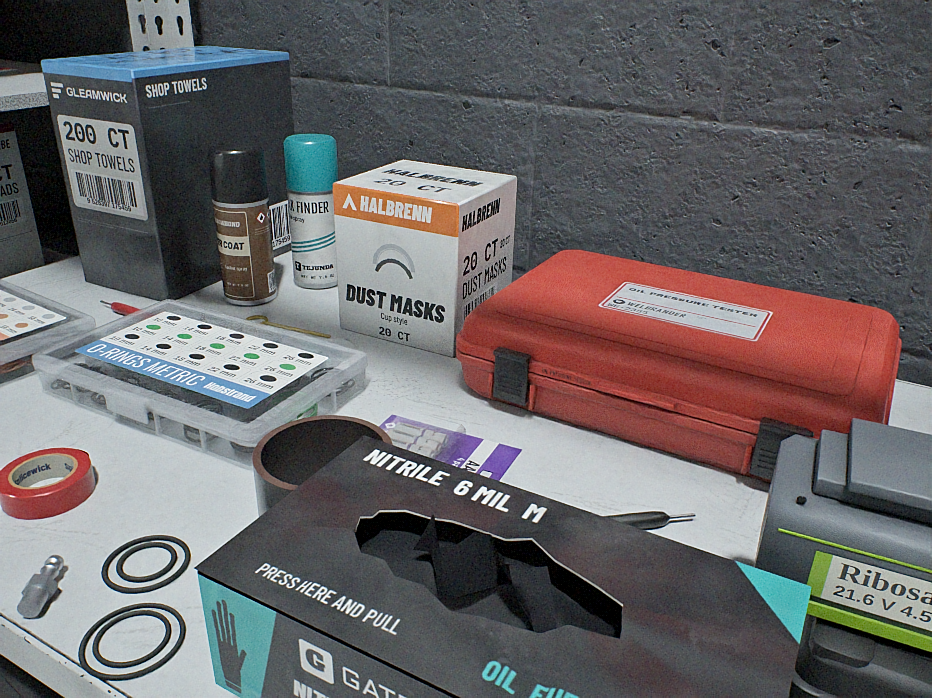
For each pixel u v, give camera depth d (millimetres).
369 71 968
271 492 451
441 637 290
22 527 502
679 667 281
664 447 590
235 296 833
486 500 366
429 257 705
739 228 813
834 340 602
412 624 293
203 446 592
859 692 334
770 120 759
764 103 756
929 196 716
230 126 862
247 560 324
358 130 1010
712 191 813
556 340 604
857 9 690
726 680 275
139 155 771
